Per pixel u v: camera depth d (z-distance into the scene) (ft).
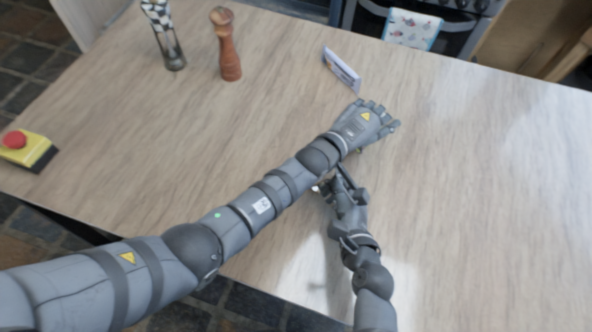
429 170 2.576
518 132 2.799
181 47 3.171
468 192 2.491
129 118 2.720
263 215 1.523
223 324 4.368
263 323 4.397
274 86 2.963
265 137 2.676
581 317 2.079
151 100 2.826
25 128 2.631
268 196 1.564
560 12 5.221
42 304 0.710
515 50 5.916
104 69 2.986
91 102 2.789
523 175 2.585
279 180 1.636
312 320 4.431
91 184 2.407
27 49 6.789
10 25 7.125
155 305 1.013
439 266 2.200
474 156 2.659
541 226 2.375
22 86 6.302
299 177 1.699
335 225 1.513
